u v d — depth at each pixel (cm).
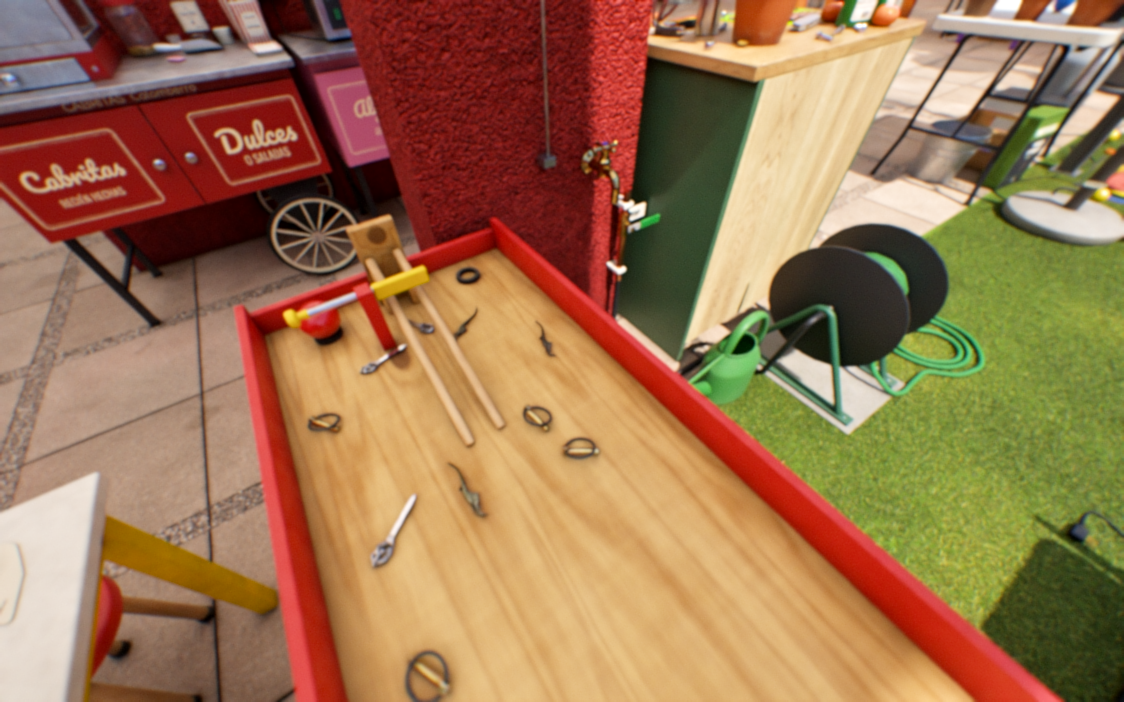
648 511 51.7
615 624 43.5
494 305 81.0
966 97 328.3
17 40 114.1
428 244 98.6
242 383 145.9
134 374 151.0
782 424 125.7
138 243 191.0
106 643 67.3
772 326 132.3
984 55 414.8
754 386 136.1
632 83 94.9
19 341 166.4
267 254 205.1
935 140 219.2
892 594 41.0
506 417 62.4
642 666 41.0
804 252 115.9
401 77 69.0
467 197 89.2
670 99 100.5
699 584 45.8
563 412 62.7
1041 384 132.5
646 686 39.9
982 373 136.4
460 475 55.3
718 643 42.1
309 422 61.6
